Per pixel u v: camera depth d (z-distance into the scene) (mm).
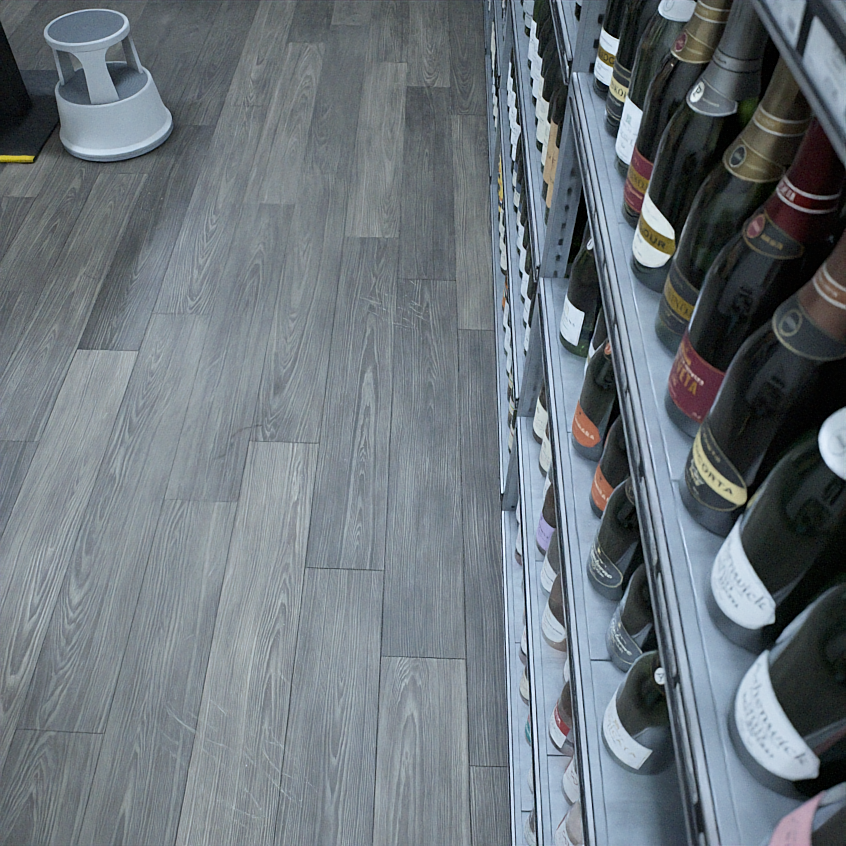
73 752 1593
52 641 1746
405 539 1929
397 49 3586
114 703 1660
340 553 1902
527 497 1508
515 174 2097
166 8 3855
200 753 1598
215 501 1994
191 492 2009
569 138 1144
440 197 2843
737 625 523
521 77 1831
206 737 1619
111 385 2241
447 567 1881
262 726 1635
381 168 2958
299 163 2974
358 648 1748
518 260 1962
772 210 514
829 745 407
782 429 491
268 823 1515
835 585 394
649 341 731
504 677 1710
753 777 484
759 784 482
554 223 1261
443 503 1998
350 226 2727
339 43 3619
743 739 475
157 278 2540
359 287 2522
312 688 1689
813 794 456
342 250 2643
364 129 3135
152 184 2878
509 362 2147
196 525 1947
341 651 1743
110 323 2404
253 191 2855
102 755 1591
